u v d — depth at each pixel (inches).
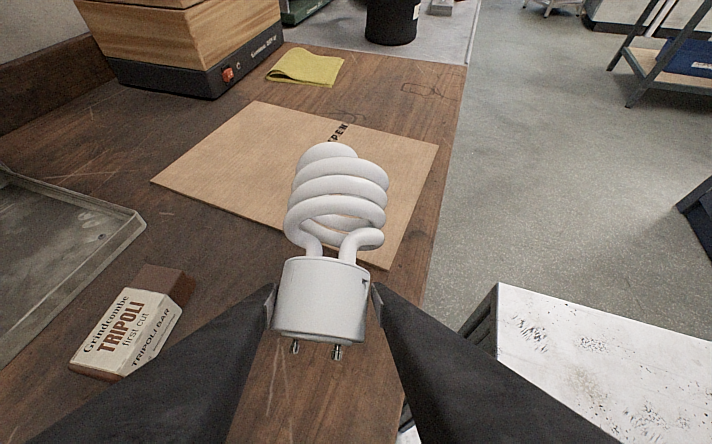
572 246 54.85
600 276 50.76
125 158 15.10
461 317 46.09
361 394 8.24
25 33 16.76
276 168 14.30
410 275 10.68
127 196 13.32
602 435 2.22
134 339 8.02
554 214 60.01
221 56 18.09
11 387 8.36
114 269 10.85
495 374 2.93
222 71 18.36
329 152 6.08
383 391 8.28
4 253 11.13
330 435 7.64
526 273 51.16
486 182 66.26
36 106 17.36
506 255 53.58
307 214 5.58
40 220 12.19
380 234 5.94
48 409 8.01
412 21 24.01
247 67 20.76
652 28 122.41
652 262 52.58
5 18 15.89
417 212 12.67
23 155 15.27
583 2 139.02
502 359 8.77
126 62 18.42
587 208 61.08
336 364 8.74
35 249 11.25
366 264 10.98
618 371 8.55
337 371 8.62
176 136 16.36
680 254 53.67
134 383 2.73
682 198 60.37
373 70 21.84
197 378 2.82
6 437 7.62
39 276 10.49
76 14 18.73
